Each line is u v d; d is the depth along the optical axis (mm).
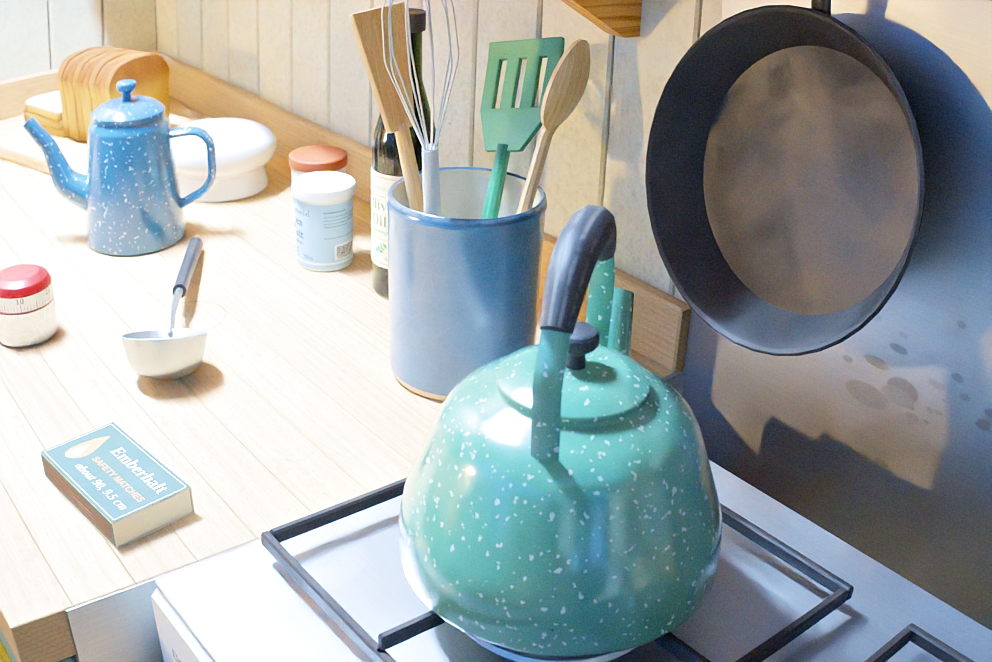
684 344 960
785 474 905
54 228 1207
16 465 788
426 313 874
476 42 1093
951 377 751
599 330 646
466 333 875
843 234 755
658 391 604
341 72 1302
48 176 1365
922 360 769
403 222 854
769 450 913
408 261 865
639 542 554
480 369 628
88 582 678
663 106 820
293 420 871
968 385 741
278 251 1165
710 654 614
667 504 562
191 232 1205
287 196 1312
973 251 712
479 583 561
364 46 857
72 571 686
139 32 1717
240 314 1031
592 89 977
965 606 781
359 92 1281
